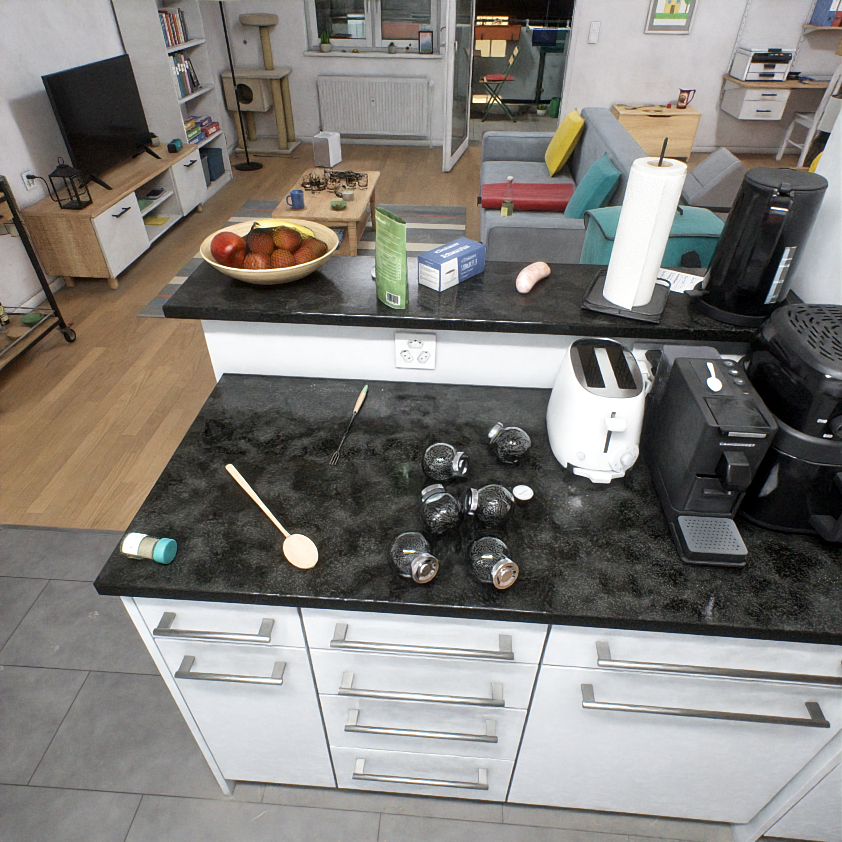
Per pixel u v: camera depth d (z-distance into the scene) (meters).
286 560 0.927
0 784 1.484
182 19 4.562
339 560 0.928
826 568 0.925
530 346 1.242
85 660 1.741
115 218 3.534
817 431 0.853
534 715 1.094
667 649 0.926
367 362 1.297
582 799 1.321
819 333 0.886
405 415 1.225
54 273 3.556
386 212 1.126
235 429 1.184
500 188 3.808
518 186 3.824
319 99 6.254
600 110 4.131
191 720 1.210
